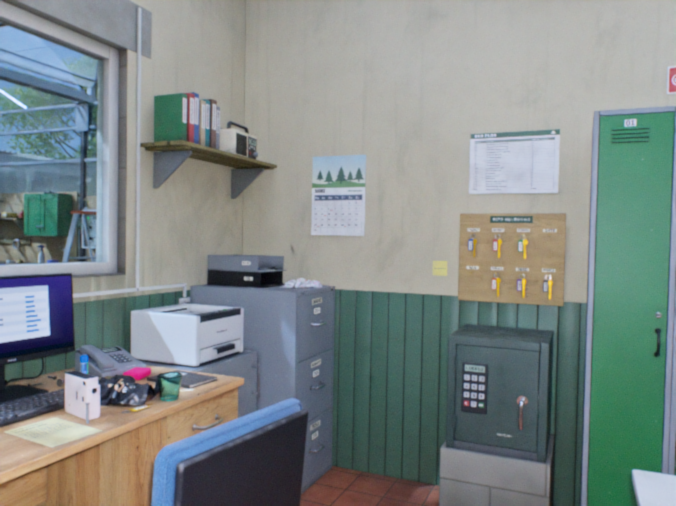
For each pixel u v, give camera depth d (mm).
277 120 3314
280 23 3294
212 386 2043
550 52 2728
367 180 3105
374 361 3110
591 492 2279
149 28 2643
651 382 2188
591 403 2272
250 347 2838
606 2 2629
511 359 2429
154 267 2725
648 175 2178
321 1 3190
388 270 3068
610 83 2630
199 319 2421
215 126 2791
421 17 2969
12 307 1848
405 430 3049
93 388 1649
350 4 3122
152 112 2681
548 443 2583
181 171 2887
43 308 1945
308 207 3247
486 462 2458
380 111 3068
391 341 3069
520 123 2788
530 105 2768
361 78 3106
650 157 2174
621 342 2226
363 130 3108
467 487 2493
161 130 2613
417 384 3018
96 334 2409
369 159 3098
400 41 3016
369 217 3104
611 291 2236
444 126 2934
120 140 2551
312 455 2956
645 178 2182
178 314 2451
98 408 1666
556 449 2754
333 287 3142
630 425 2219
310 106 3230
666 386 2169
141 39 2597
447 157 2931
